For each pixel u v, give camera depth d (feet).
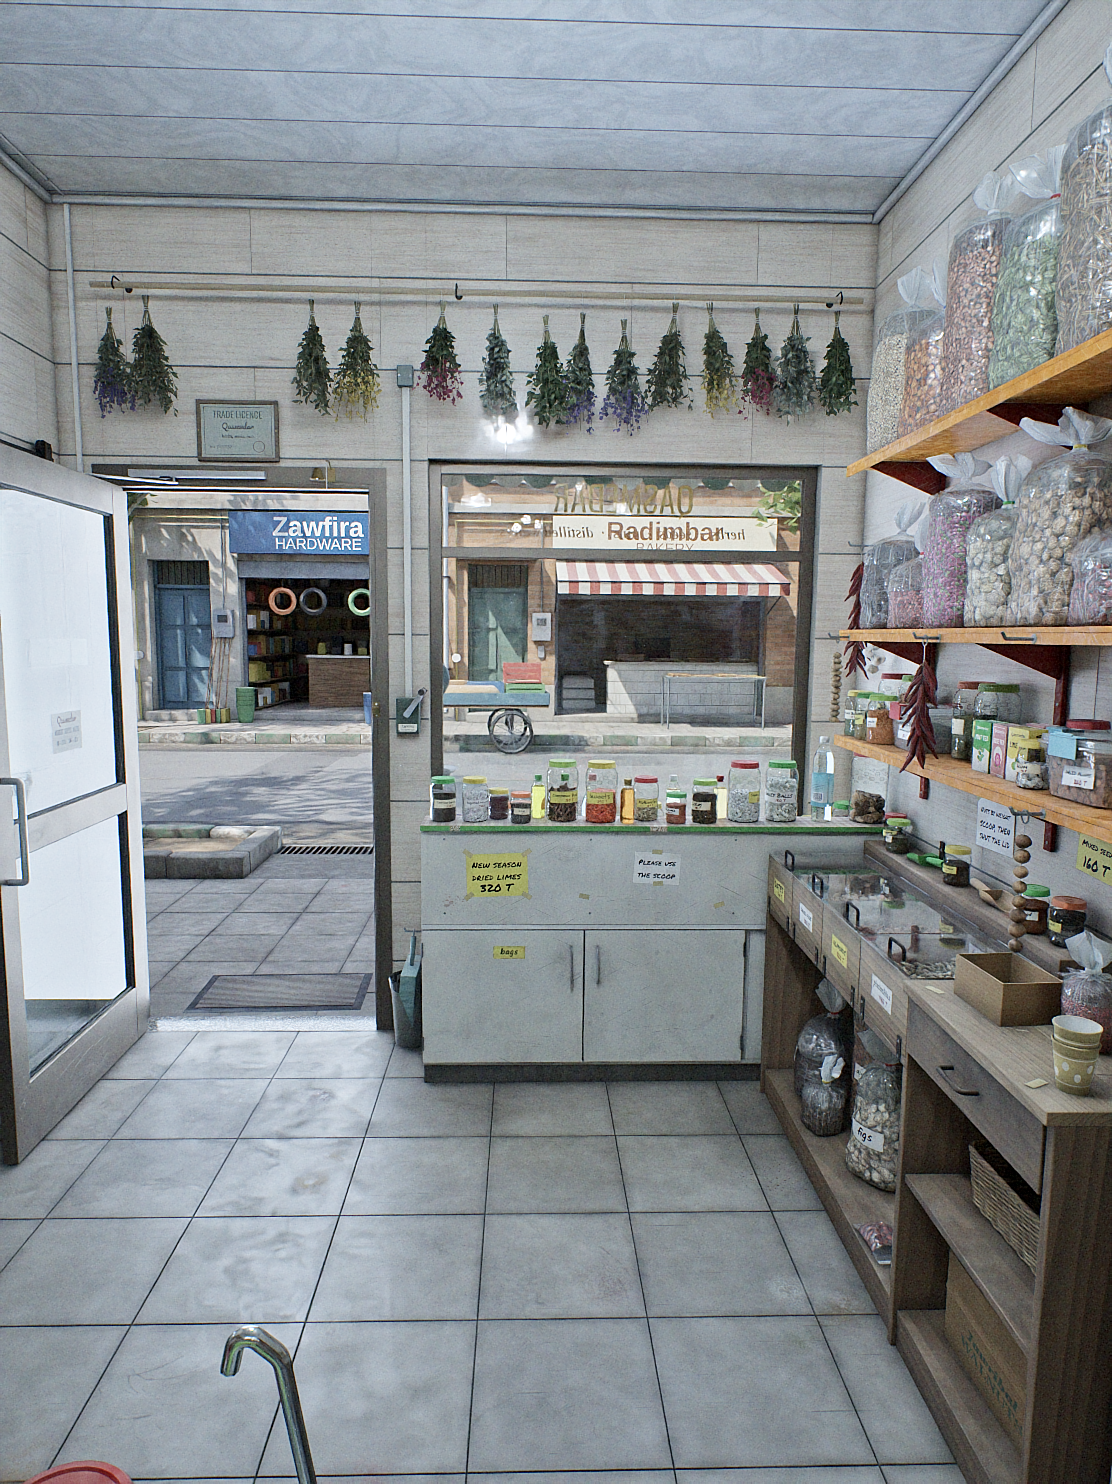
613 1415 6.268
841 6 7.505
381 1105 10.350
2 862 8.787
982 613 7.222
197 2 7.532
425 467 11.453
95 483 10.642
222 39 8.000
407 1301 7.318
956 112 9.001
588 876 10.468
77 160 10.086
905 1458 5.963
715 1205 8.592
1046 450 7.594
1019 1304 5.424
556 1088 10.777
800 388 11.042
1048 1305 4.904
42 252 10.871
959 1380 6.220
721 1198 8.699
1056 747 6.147
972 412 7.134
